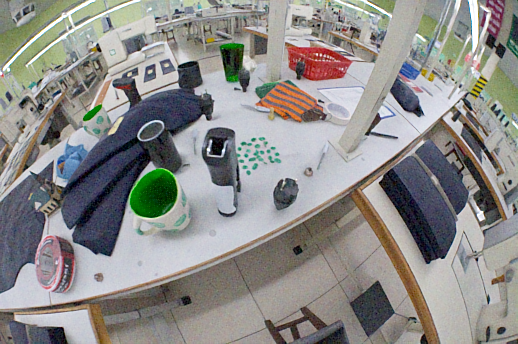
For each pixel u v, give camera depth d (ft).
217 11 7.904
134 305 2.464
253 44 5.156
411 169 1.013
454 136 1.913
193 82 1.843
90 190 0.921
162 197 1.023
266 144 1.382
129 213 1.053
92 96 7.548
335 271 2.932
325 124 1.542
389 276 2.704
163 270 0.867
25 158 1.568
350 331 2.188
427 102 2.353
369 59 11.374
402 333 1.750
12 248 0.644
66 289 0.651
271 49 1.586
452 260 0.731
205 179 1.206
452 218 0.779
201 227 1.023
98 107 1.361
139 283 0.807
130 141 1.099
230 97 1.766
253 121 1.536
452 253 0.765
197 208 1.089
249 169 1.251
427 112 2.050
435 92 3.095
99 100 2.046
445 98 3.089
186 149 1.359
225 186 0.816
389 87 0.776
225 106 1.671
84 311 0.618
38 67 11.112
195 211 1.078
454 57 15.932
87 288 0.718
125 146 1.125
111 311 2.282
